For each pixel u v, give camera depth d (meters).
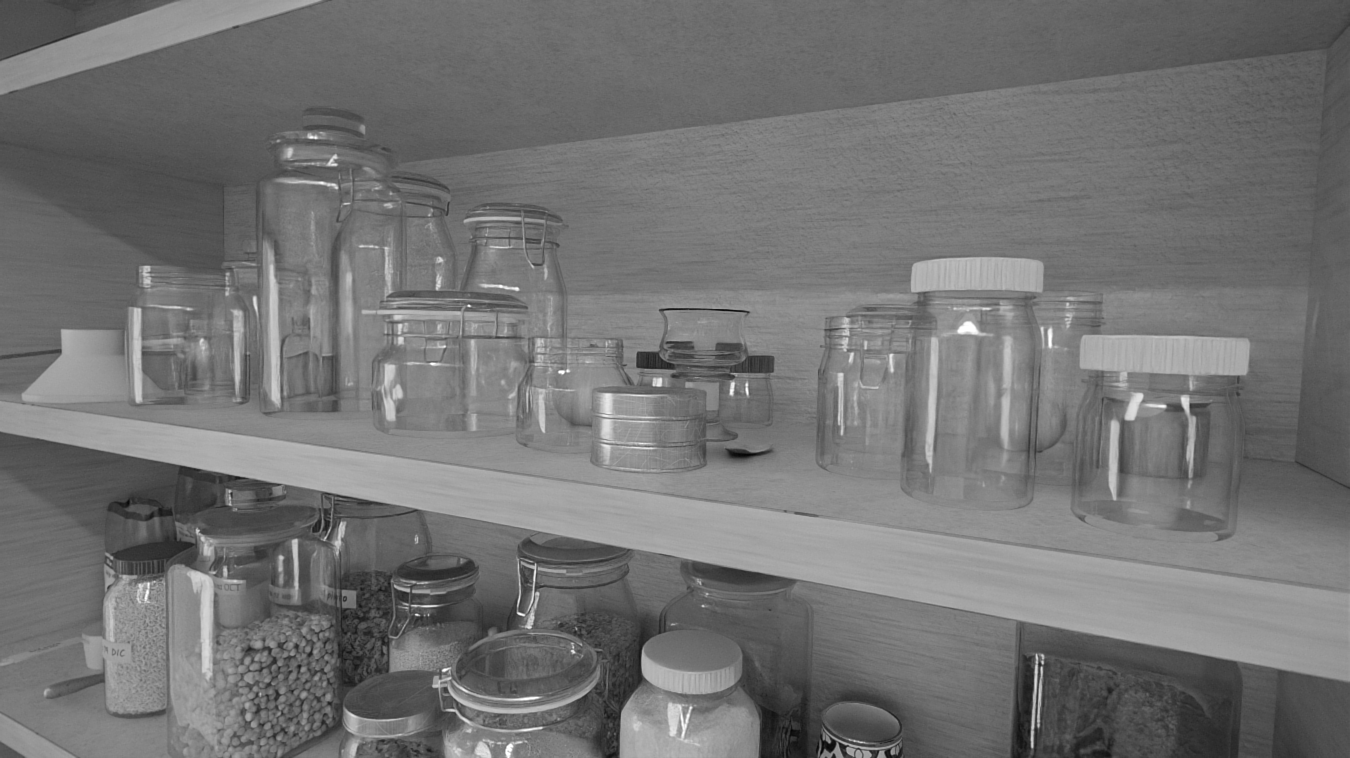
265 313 1.126
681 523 0.382
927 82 0.620
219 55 0.598
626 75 0.621
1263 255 0.553
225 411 0.700
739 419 0.740
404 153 0.918
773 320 0.739
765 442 0.583
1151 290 0.587
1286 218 0.545
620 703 0.723
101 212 1.016
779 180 0.729
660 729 0.518
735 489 0.401
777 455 0.520
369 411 0.729
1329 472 0.479
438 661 0.749
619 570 0.840
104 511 1.038
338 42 0.564
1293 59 0.539
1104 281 0.602
